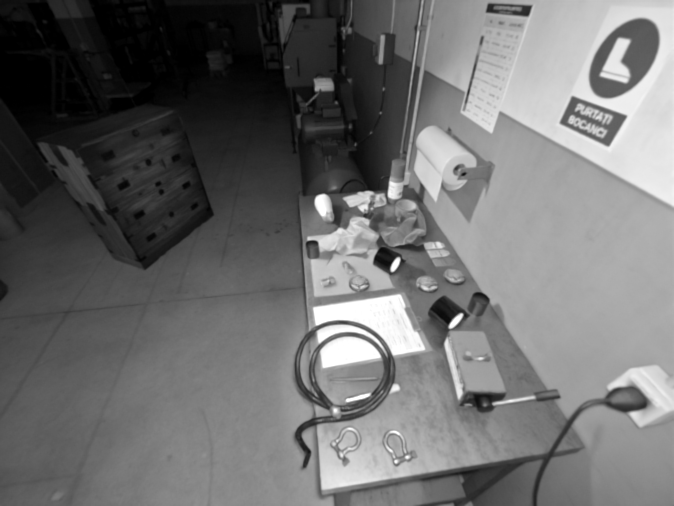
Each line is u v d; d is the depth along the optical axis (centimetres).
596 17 56.7
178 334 190.5
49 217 293.2
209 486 131.5
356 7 246.0
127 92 510.2
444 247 120.2
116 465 137.9
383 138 204.4
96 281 226.8
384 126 199.5
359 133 281.1
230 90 666.7
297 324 195.0
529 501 89.1
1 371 173.2
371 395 73.7
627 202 54.3
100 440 145.7
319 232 128.8
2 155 276.5
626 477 59.3
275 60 768.7
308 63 334.5
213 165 377.0
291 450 141.5
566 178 66.4
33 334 191.9
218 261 241.9
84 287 222.3
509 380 79.1
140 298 213.5
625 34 51.9
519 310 85.6
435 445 68.0
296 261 240.7
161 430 148.7
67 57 443.4
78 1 472.1
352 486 63.3
